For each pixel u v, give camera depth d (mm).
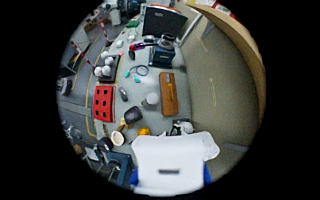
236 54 121
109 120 277
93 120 749
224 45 167
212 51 257
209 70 307
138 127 350
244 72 103
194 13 250
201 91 380
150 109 398
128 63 429
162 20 361
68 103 476
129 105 370
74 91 641
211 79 299
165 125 396
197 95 416
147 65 464
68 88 491
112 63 323
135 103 383
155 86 441
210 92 308
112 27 1413
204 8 55
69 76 579
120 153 247
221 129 193
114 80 363
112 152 225
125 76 382
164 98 389
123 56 430
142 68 438
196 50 389
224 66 204
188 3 91
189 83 507
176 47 607
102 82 343
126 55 439
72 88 615
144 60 468
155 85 443
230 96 181
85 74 856
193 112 441
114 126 306
